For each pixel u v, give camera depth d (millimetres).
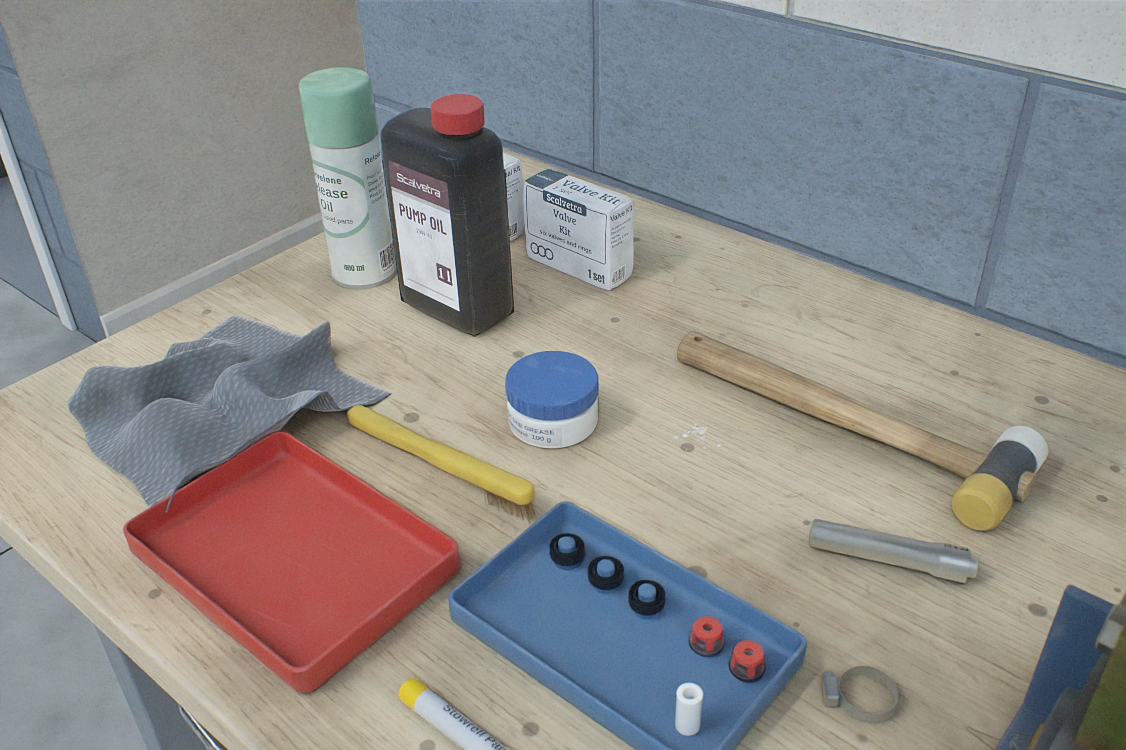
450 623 697
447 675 663
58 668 1788
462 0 1223
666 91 1092
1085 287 899
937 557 707
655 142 1133
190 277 2617
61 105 2225
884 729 626
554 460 825
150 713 1069
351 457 832
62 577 743
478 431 855
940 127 917
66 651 1817
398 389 902
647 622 690
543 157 1261
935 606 700
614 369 919
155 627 699
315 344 911
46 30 2145
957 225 950
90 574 738
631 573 725
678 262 1061
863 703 641
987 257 949
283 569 734
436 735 629
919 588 713
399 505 751
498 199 906
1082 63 818
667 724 628
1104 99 821
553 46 1164
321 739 628
